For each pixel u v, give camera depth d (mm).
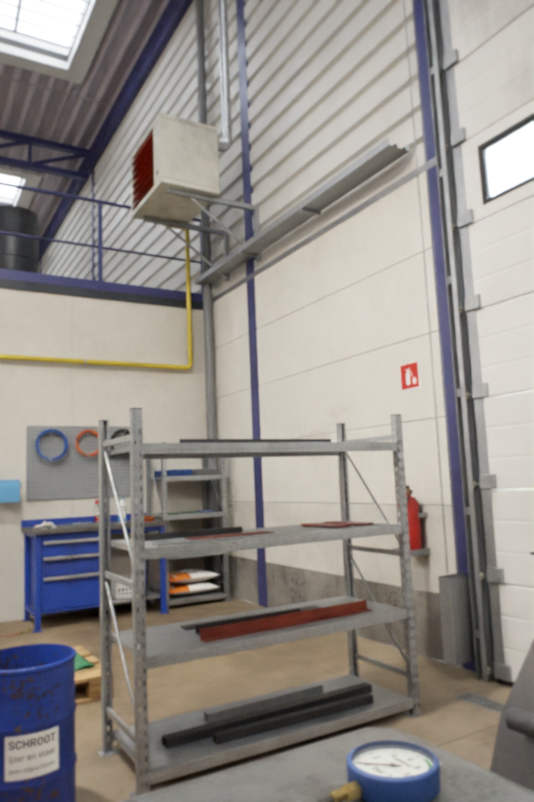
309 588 5558
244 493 6663
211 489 7076
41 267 17444
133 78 10173
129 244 10422
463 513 4047
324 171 5527
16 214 6928
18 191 14638
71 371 6622
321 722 2991
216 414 7315
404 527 3371
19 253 6890
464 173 4035
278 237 6061
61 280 6748
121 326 6966
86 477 6544
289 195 6031
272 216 6328
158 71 9421
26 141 12069
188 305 7328
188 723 3045
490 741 2897
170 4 8768
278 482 6064
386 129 4818
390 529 3324
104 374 6799
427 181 4410
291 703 3152
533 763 1035
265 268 6393
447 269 4088
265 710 3070
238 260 6648
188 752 2713
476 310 3944
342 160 5298
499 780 700
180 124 6112
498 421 3754
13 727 2205
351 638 3717
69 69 10225
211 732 2873
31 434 6321
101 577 3035
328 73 5572
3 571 6042
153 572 6793
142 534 2640
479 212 3920
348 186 5050
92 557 5849
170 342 7241
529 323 3583
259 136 6631
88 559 5828
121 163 10966
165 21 8926
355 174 4853
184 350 7318
